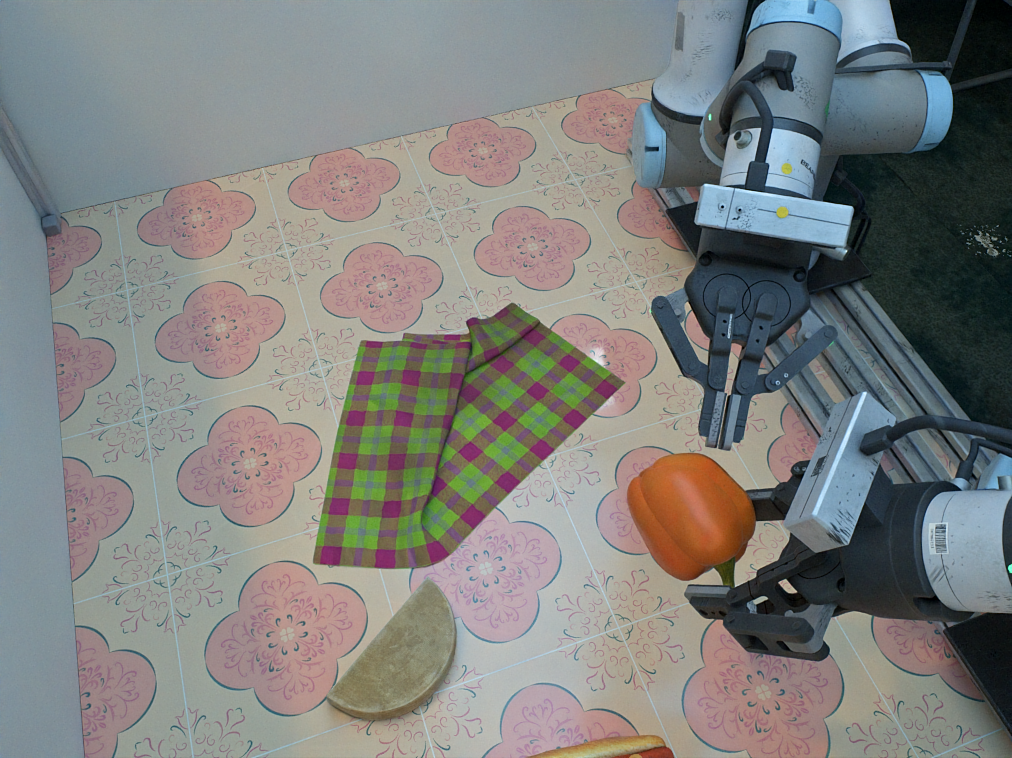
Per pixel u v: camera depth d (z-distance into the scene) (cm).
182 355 103.3
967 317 224.3
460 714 79.5
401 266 111.5
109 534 89.9
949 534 45.7
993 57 288.5
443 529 90.0
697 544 57.4
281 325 105.9
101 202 118.0
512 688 80.8
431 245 113.6
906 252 237.6
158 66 106.3
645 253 112.7
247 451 95.6
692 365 60.6
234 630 84.0
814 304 103.6
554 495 92.4
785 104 59.6
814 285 104.5
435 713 79.5
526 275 110.5
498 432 96.8
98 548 89.0
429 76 120.2
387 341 104.1
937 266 234.6
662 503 58.8
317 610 85.2
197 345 104.1
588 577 87.1
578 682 81.1
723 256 60.3
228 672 81.7
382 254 112.7
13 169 108.0
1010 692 76.9
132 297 108.5
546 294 108.7
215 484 93.3
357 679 78.5
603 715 79.4
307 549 88.9
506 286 109.4
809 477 48.1
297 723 79.1
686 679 81.2
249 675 81.6
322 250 113.1
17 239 101.6
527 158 123.3
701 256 61.7
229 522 90.7
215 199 118.7
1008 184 253.1
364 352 103.3
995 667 78.2
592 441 96.3
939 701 80.0
